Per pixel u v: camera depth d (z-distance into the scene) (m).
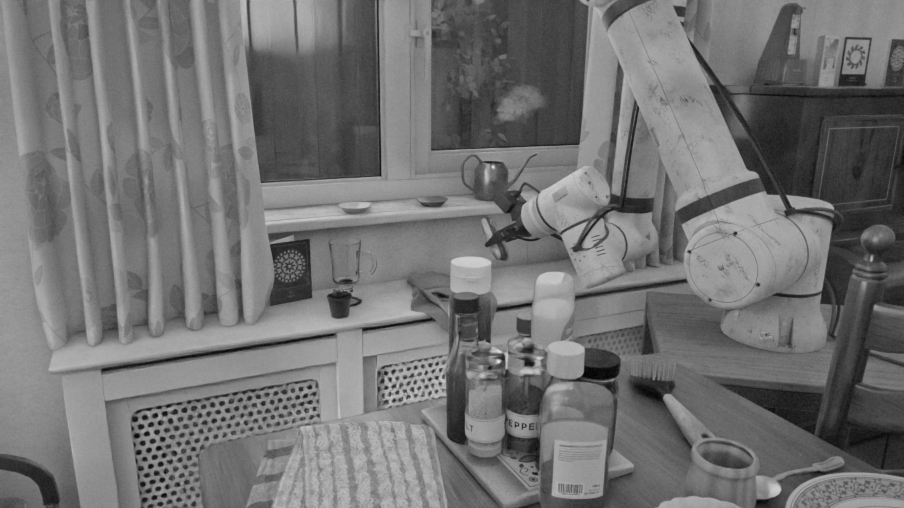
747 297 1.144
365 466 0.710
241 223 1.375
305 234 1.620
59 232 1.320
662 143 1.248
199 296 1.393
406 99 1.790
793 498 0.730
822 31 2.203
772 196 1.364
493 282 1.738
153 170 1.364
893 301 1.654
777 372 1.210
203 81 1.279
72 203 1.240
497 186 1.835
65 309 1.331
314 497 0.658
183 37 1.323
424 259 1.774
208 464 0.826
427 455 0.744
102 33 1.262
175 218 1.406
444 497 0.701
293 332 1.389
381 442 0.753
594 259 1.432
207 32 1.264
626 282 1.751
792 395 1.176
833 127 1.794
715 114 1.216
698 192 1.193
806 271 1.248
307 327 1.416
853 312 0.888
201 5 1.238
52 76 1.257
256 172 1.388
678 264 1.925
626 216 1.517
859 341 0.888
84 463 1.286
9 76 1.296
